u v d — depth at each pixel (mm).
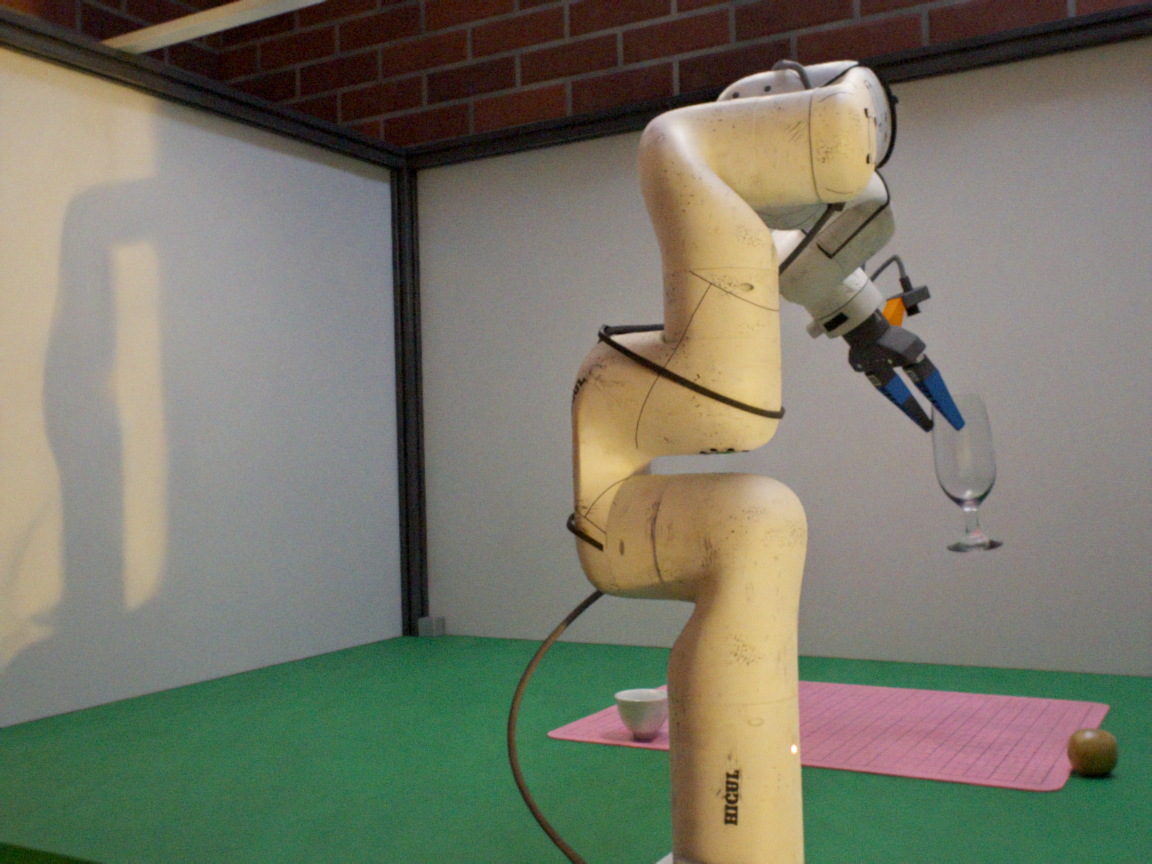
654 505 857
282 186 2121
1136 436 1749
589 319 2205
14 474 1645
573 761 1344
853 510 1957
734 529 815
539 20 2316
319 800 1217
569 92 2284
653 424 857
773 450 2026
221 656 1959
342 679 1904
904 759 1302
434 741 1460
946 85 1885
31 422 1671
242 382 2021
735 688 818
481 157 2309
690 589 845
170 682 1866
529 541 2269
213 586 1949
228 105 1962
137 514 1822
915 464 1907
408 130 2464
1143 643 1743
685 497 846
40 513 1678
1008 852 1002
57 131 1724
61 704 1697
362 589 2272
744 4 2117
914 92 1910
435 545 2378
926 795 1173
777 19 2088
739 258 831
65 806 1224
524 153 2277
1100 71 1774
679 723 842
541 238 2257
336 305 2235
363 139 2259
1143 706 1544
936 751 1332
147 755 1433
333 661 2083
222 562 1968
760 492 828
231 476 1992
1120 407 1759
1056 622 1802
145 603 1830
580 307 2215
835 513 1972
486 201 2320
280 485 2091
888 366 1329
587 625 2205
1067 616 1795
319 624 2165
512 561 2288
